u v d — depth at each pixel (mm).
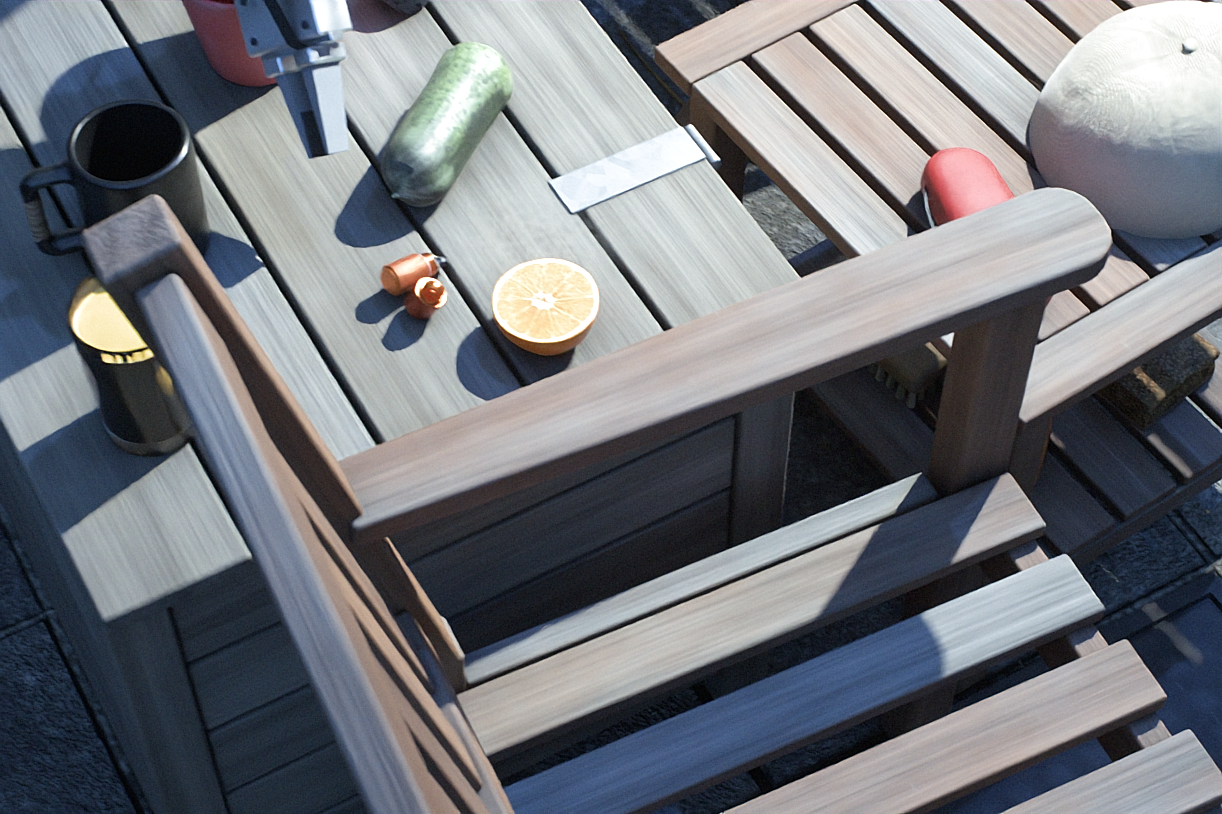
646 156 1663
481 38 1739
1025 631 1582
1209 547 2112
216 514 1481
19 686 2028
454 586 1644
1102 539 1991
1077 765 1980
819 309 1453
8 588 2088
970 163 1747
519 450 1388
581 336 1533
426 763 1170
